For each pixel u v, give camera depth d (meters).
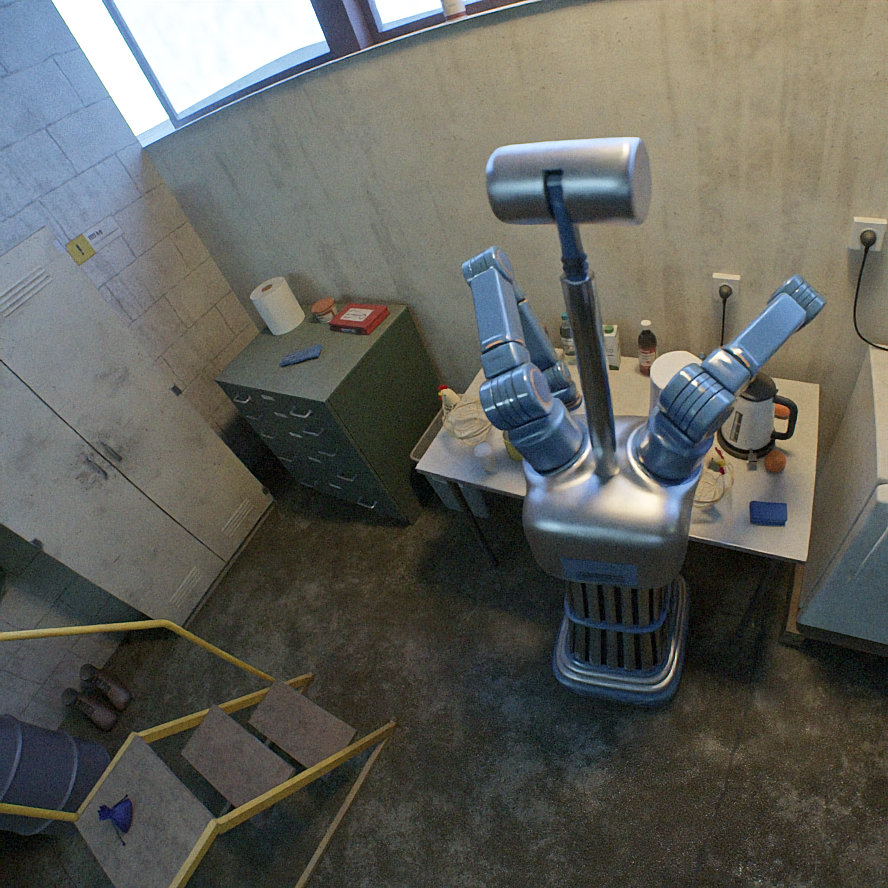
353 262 2.135
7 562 1.894
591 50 1.079
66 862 1.631
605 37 1.039
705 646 1.707
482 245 1.760
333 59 1.521
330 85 1.468
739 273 1.370
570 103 1.216
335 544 2.544
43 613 2.056
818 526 1.553
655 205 1.342
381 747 1.745
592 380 0.806
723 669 1.627
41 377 1.616
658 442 0.904
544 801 1.494
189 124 1.847
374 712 1.878
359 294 2.291
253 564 2.595
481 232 1.715
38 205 1.774
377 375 2.074
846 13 0.771
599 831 1.380
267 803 1.244
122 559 2.016
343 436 2.001
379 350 2.056
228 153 1.912
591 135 1.264
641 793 1.427
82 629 1.162
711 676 1.625
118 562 2.000
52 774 1.630
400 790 1.633
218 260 2.600
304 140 1.701
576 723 1.656
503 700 1.791
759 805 1.289
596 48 1.070
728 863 1.205
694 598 1.849
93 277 2.063
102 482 1.898
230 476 2.506
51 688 2.101
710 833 1.279
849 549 1.113
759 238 1.256
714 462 1.140
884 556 1.063
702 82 1.021
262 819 1.265
